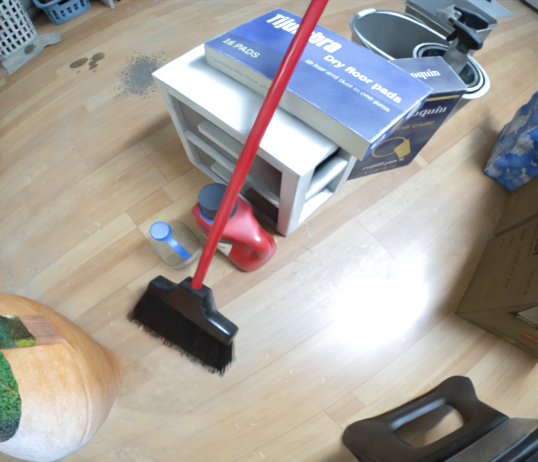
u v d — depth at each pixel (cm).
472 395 69.6
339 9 126.2
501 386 79.1
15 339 36.3
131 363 81.9
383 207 96.2
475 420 55.0
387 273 90.4
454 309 87.1
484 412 56.3
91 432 45.5
